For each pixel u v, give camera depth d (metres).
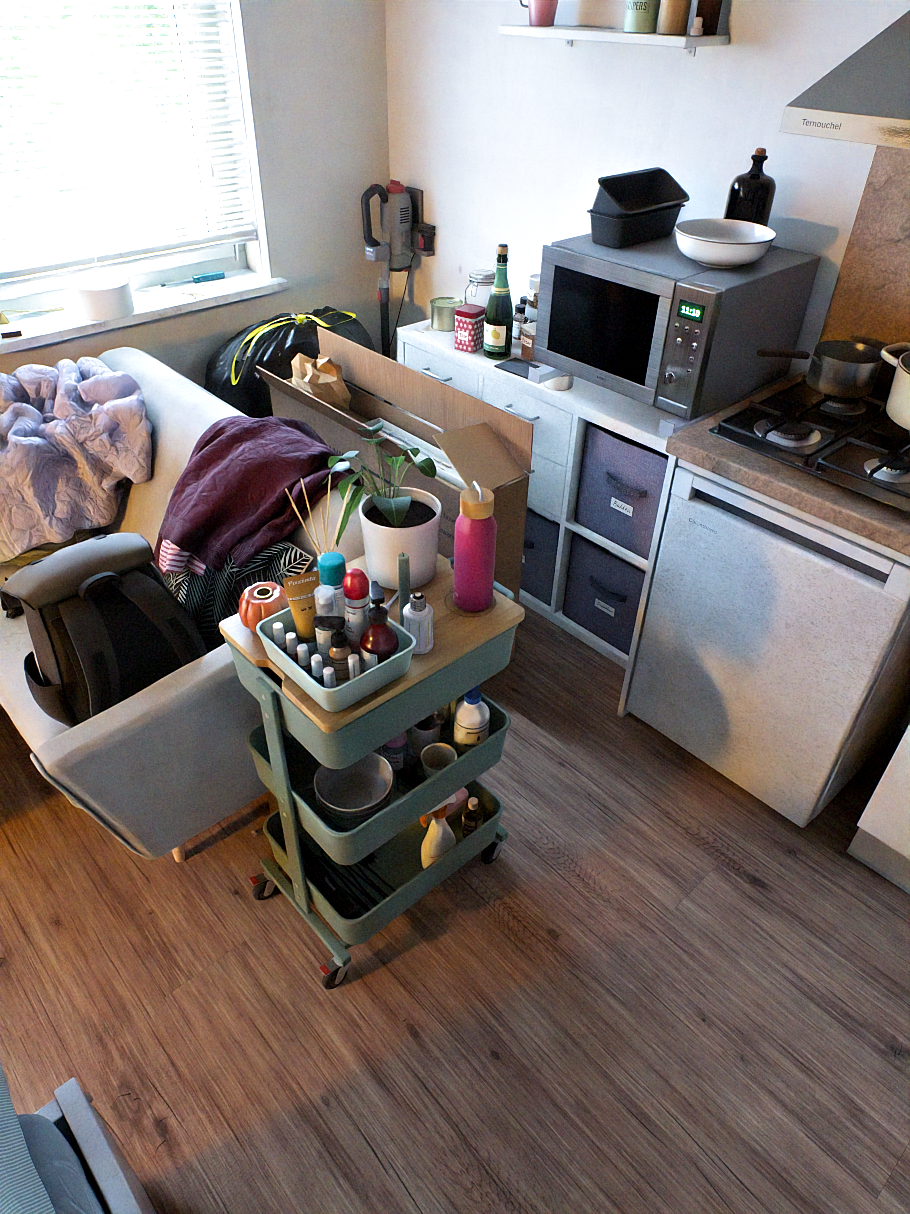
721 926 1.818
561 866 1.936
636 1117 1.509
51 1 2.127
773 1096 1.541
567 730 2.288
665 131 2.122
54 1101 1.123
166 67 2.371
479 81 2.500
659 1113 1.515
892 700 1.973
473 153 2.633
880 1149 1.474
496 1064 1.580
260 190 2.671
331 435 2.401
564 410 2.251
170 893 1.864
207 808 1.705
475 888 1.886
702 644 1.977
